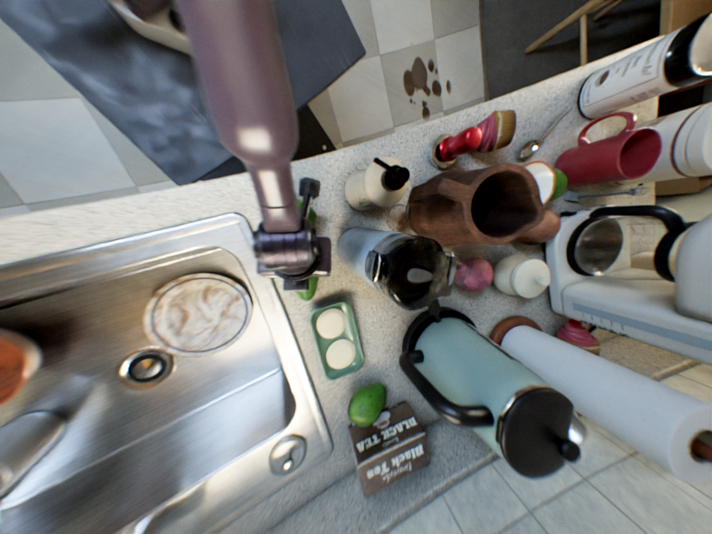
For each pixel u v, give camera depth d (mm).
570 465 489
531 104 540
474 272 492
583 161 530
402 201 498
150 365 587
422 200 417
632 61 499
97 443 590
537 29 1528
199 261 580
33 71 1039
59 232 376
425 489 492
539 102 543
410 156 488
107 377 575
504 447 353
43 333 539
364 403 485
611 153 495
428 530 458
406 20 1334
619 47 1679
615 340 691
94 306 550
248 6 121
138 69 504
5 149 1049
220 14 120
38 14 472
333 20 573
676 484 451
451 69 1432
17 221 366
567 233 576
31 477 573
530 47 1498
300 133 1256
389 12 1309
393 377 554
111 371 574
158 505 465
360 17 1277
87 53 488
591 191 614
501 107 523
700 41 445
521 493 469
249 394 621
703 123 489
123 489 516
